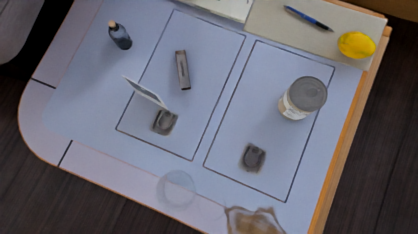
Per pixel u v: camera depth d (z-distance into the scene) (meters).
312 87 0.608
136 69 0.744
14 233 1.048
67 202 1.063
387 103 1.099
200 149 0.697
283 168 0.682
